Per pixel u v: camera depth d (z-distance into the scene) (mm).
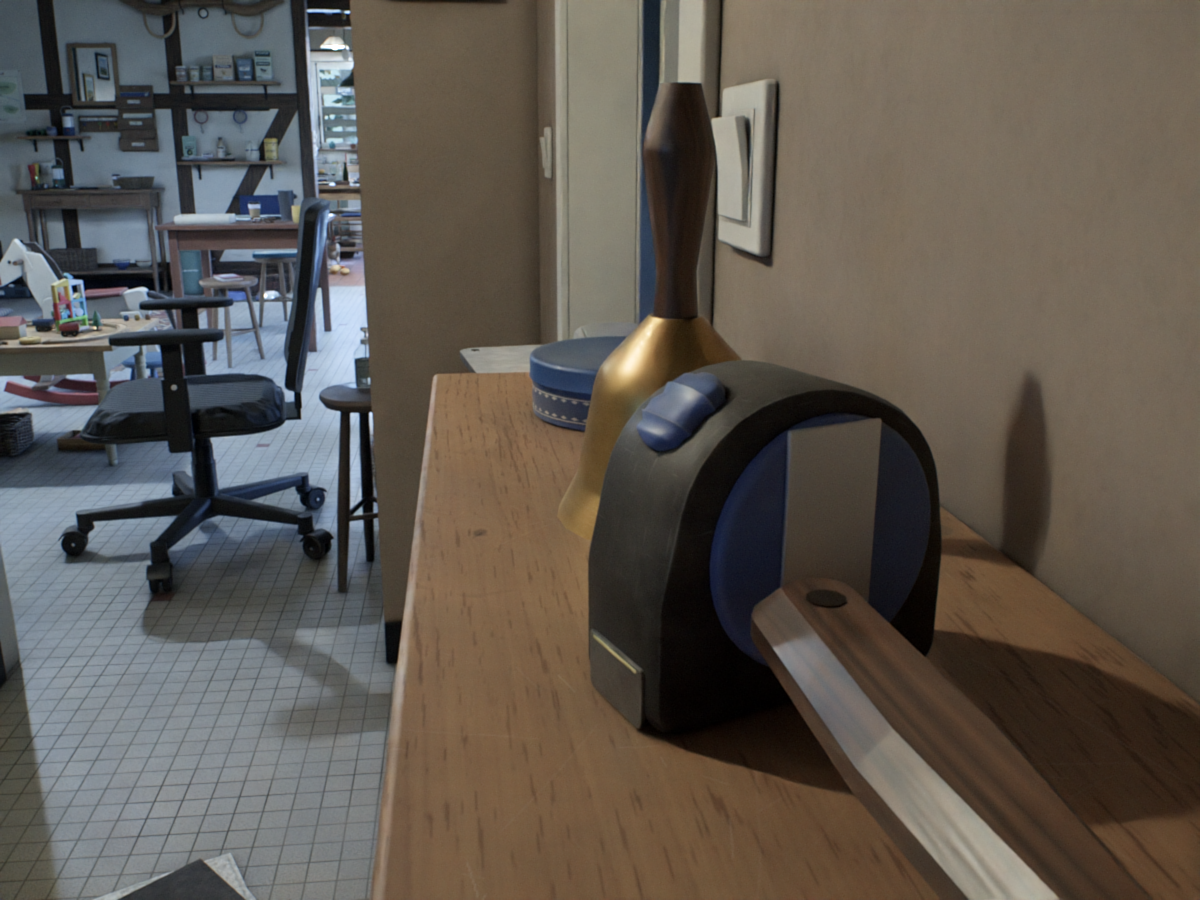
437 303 2186
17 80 7955
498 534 311
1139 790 186
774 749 200
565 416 423
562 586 274
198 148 8256
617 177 1535
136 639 2486
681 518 192
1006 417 299
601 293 1578
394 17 2026
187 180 8309
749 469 194
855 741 141
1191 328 220
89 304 4714
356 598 2721
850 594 179
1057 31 265
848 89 412
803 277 476
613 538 210
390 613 2359
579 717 211
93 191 7897
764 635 175
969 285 318
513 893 161
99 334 3801
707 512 193
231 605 2675
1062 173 266
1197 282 217
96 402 4738
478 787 188
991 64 300
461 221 2147
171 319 4830
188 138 8184
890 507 210
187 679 2301
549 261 1922
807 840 173
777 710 214
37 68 7951
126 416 2734
